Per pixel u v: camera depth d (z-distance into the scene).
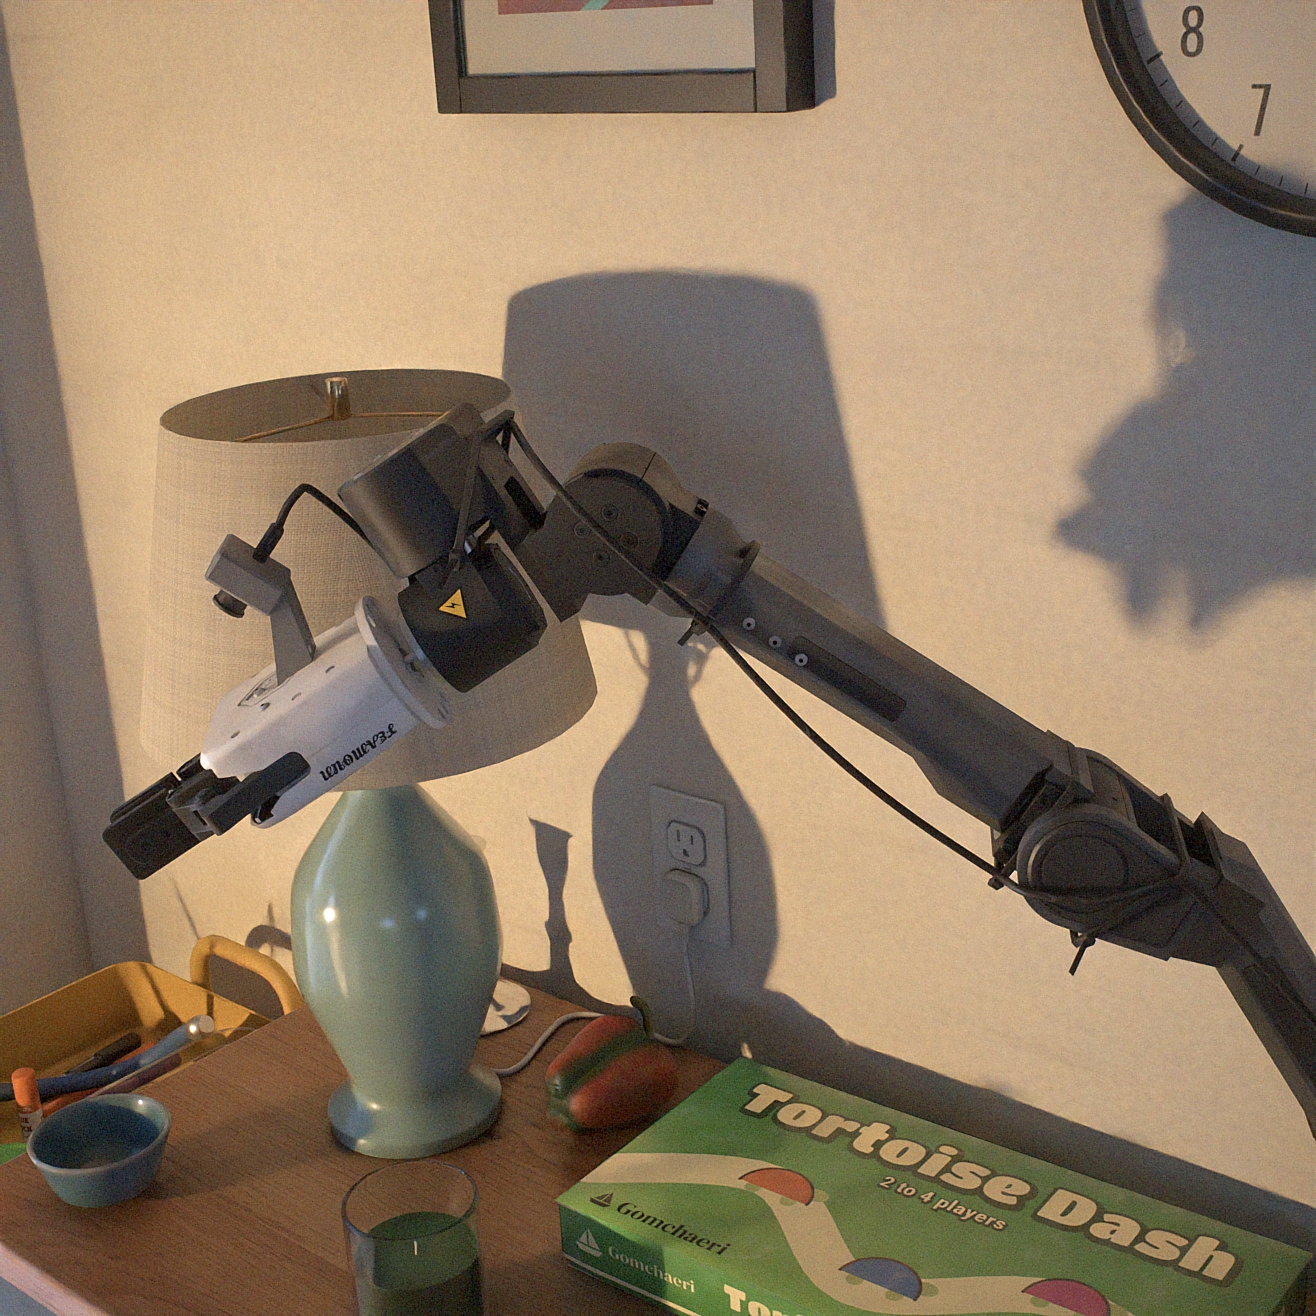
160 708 1.192
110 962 2.035
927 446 1.175
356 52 1.401
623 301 1.302
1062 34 1.042
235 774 0.914
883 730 0.921
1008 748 0.916
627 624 1.388
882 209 1.148
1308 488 1.025
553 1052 1.449
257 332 1.569
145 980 1.857
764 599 0.905
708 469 1.295
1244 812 1.105
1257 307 1.014
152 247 1.629
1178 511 1.078
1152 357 1.062
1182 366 1.052
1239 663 1.080
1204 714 1.104
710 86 1.168
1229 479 1.053
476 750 1.159
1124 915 0.912
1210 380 1.043
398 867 1.266
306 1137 1.359
